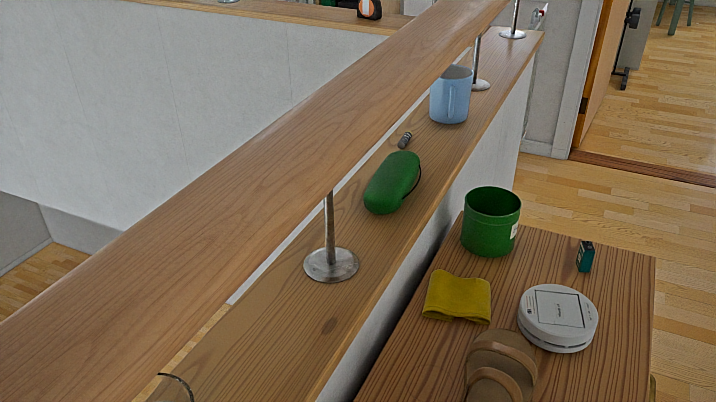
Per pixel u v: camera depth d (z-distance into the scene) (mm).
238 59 1915
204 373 596
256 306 679
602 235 2280
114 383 336
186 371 599
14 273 6337
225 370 599
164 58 2059
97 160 2558
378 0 1658
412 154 909
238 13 1800
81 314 370
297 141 571
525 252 958
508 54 1416
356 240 785
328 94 671
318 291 700
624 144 2925
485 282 881
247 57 1894
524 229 1012
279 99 1927
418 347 786
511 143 1590
